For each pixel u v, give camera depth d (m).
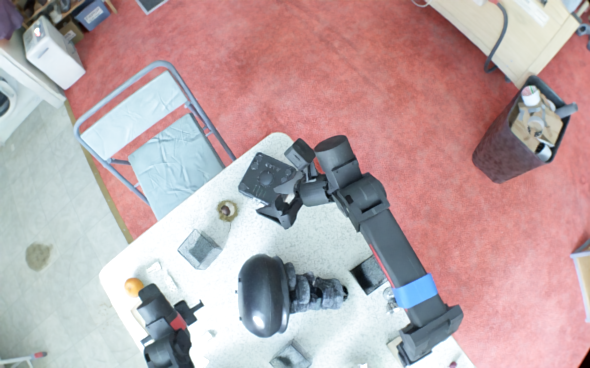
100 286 1.675
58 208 1.834
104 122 1.064
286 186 0.732
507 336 1.375
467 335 1.415
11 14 1.363
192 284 0.908
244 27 2.024
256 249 0.918
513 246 1.501
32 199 1.877
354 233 0.902
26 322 1.651
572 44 1.777
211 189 0.976
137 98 1.076
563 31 0.934
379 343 0.814
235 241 0.929
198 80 1.950
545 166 1.586
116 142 1.138
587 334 1.267
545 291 1.403
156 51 2.056
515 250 1.494
